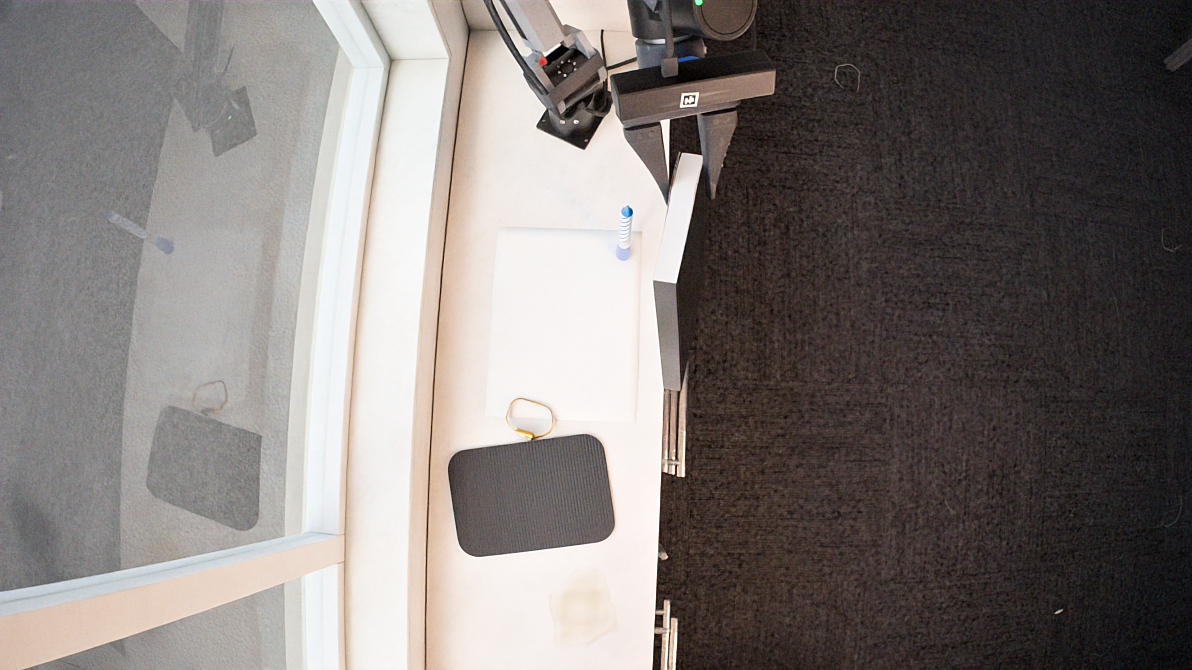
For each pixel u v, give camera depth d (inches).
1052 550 70.15
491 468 38.95
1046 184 76.28
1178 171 76.92
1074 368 73.10
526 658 37.63
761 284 74.40
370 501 35.30
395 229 37.31
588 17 41.48
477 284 40.58
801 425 72.34
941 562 70.18
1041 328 73.77
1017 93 78.00
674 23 21.13
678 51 22.77
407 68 38.68
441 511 38.79
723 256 74.81
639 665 37.58
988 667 68.34
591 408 39.59
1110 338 73.60
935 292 74.32
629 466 39.16
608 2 39.81
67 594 14.47
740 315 73.94
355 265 36.13
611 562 38.42
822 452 71.94
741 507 71.19
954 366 73.17
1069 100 78.03
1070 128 77.44
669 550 70.60
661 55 20.90
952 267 74.73
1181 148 77.44
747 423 72.39
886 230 75.28
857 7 79.39
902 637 69.06
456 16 39.41
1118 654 68.05
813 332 73.69
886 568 70.17
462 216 41.15
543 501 38.71
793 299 74.18
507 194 41.33
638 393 39.72
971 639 68.87
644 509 38.83
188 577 20.01
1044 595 69.41
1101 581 69.47
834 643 69.08
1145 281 74.64
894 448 71.96
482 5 40.21
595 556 38.46
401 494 35.36
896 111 77.36
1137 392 72.66
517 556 38.45
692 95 21.55
